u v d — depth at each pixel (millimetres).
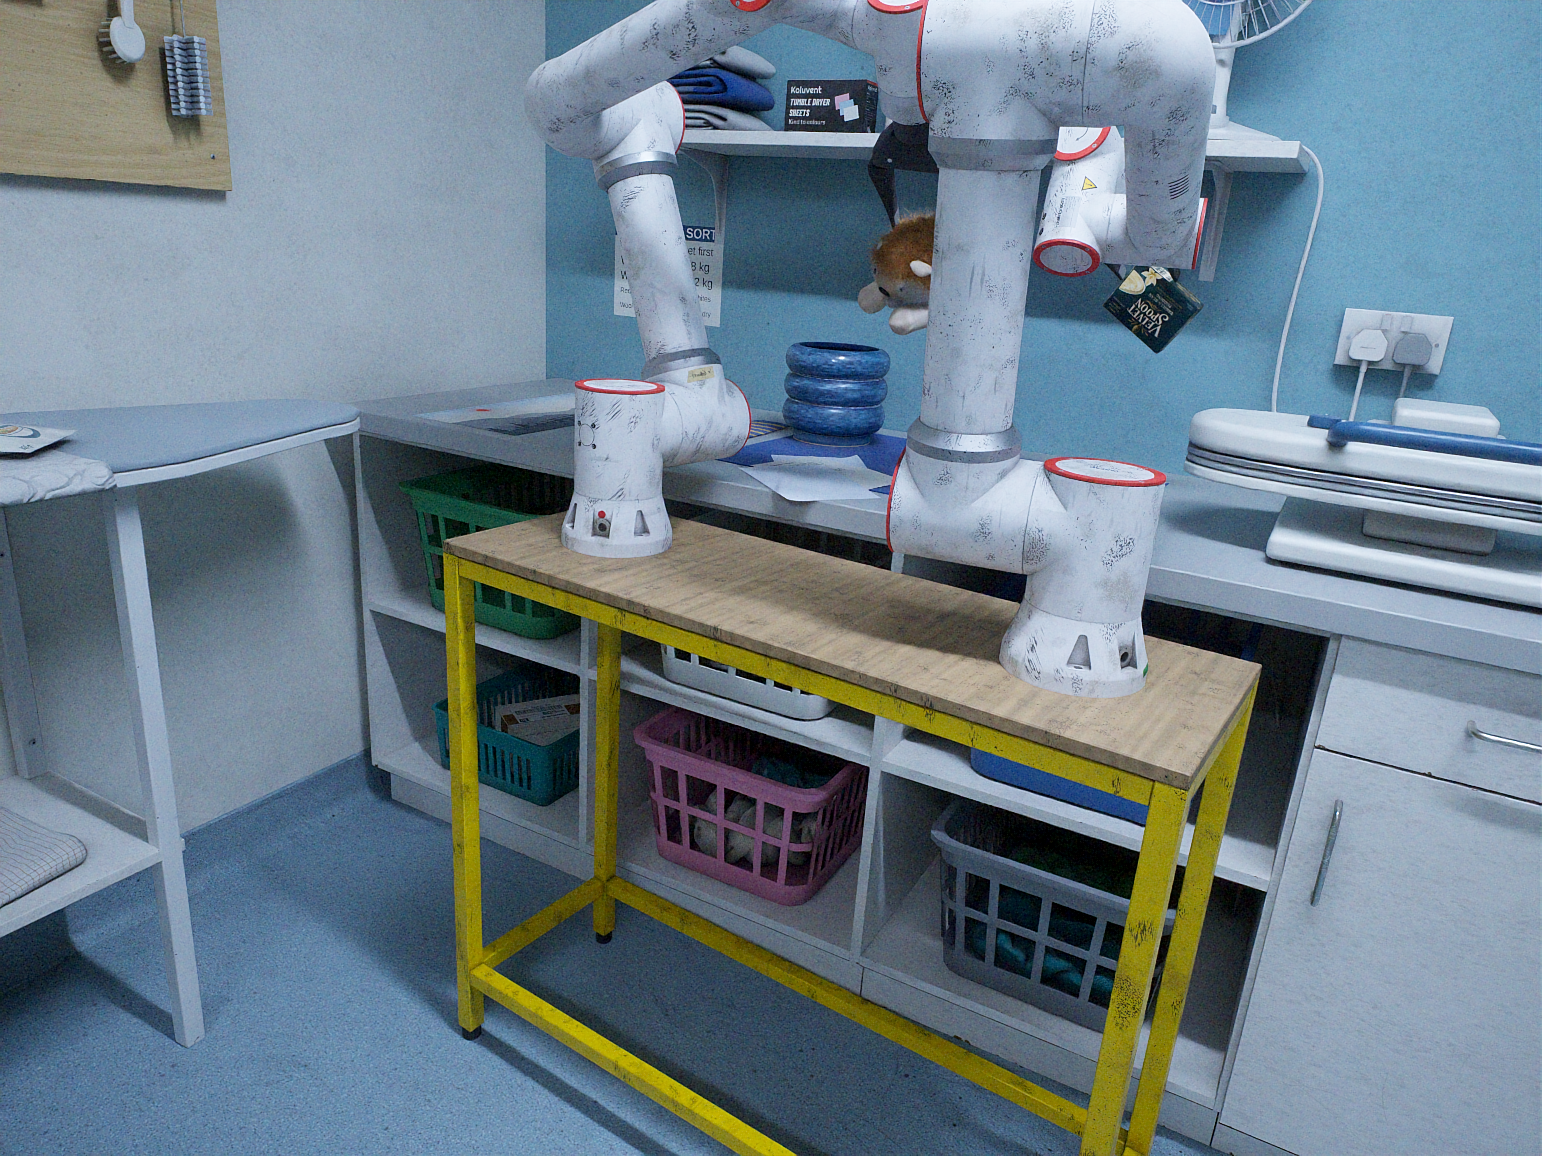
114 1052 1544
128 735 1765
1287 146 1442
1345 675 1215
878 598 1266
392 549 2098
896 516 1060
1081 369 1880
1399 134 1572
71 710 1673
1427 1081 1280
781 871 1761
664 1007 1710
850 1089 1571
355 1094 1500
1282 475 1302
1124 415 1863
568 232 2354
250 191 1754
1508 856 1178
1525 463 1121
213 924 1830
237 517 1858
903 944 1720
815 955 1789
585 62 1228
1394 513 1293
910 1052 1652
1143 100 857
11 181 1450
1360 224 1623
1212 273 1738
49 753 1657
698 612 1177
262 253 1795
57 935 1726
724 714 1702
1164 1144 1513
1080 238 1225
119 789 1771
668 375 1419
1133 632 1034
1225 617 1767
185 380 1724
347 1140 1425
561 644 1923
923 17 876
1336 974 1303
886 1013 1540
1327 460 1266
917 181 1943
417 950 1802
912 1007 1715
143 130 1559
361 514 2019
